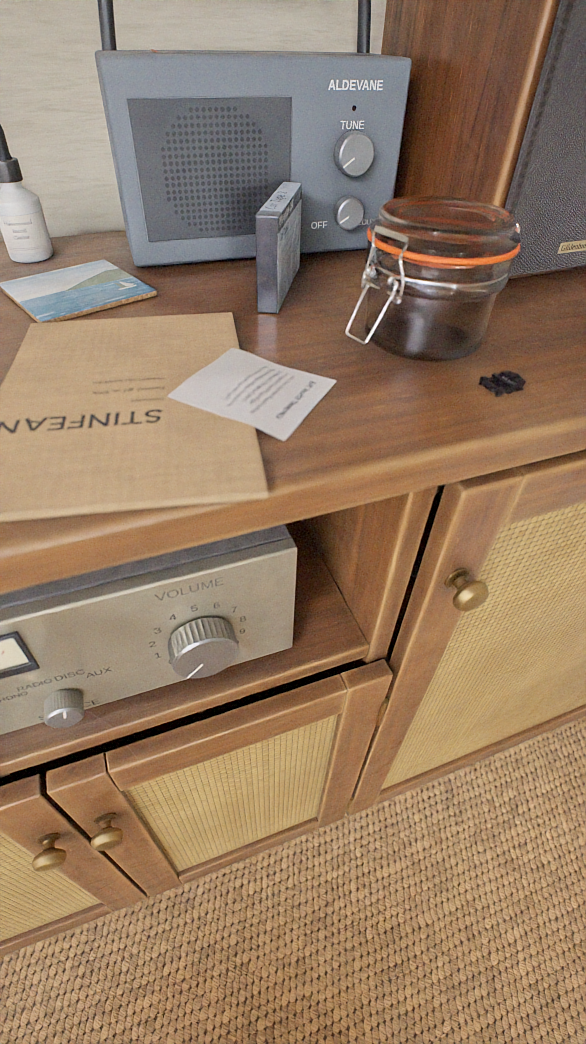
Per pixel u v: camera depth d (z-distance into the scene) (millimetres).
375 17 515
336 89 405
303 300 419
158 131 390
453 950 737
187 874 677
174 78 372
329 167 444
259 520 261
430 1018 684
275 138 416
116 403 293
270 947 737
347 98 412
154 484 244
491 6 360
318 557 518
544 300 432
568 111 365
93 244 513
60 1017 677
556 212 420
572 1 317
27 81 459
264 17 486
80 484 243
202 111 389
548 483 327
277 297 388
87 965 717
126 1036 665
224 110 393
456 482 307
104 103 400
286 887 790
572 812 873
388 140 442
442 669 507
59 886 553
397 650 447
